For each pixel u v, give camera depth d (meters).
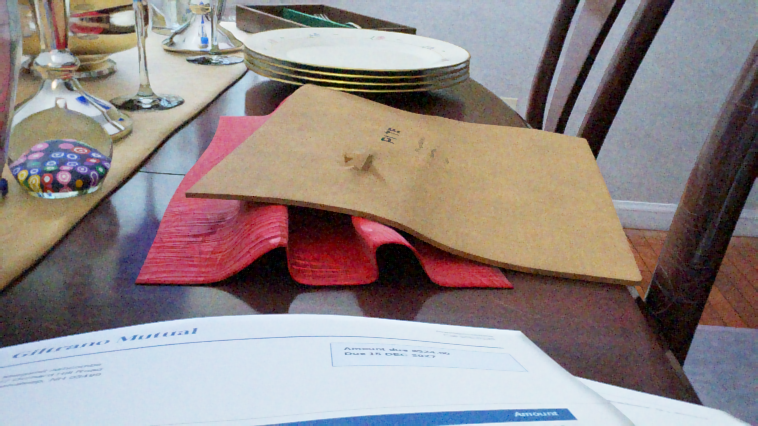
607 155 2.445
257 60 0.807
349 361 0.250
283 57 0.811
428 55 0.914
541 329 0.383
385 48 0.959
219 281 0.409
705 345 1.827
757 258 2.355
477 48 2.332
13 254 0.417
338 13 1.239
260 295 0.398
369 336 0.279
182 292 0.395
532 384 0.237
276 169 0.497
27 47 0.764
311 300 0.396
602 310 0.406
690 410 0.244
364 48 0.952
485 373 0.246
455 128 0.705
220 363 0.250
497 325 0.384
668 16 2.272
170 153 0.605
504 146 0.669
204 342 0.270
